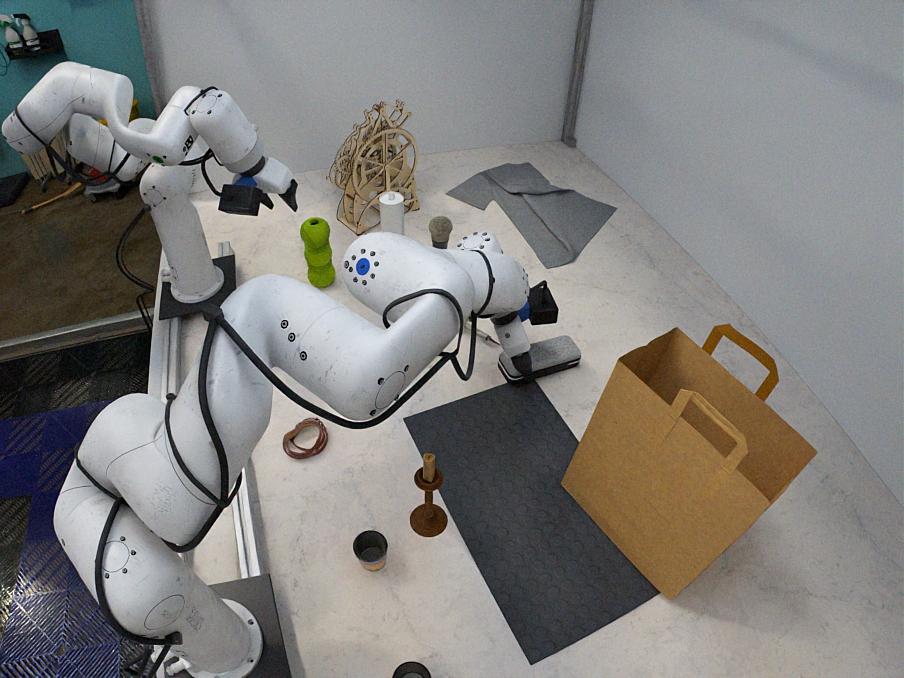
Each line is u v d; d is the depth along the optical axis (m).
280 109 1.426
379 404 0.472
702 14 1.071
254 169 0.855
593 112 1.633
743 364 1.087
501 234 1.382
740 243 1.174
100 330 2.192
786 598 0.714
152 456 0.415
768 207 1.063
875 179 0.781
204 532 0.428
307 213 1.423
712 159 1.195
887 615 0.678
